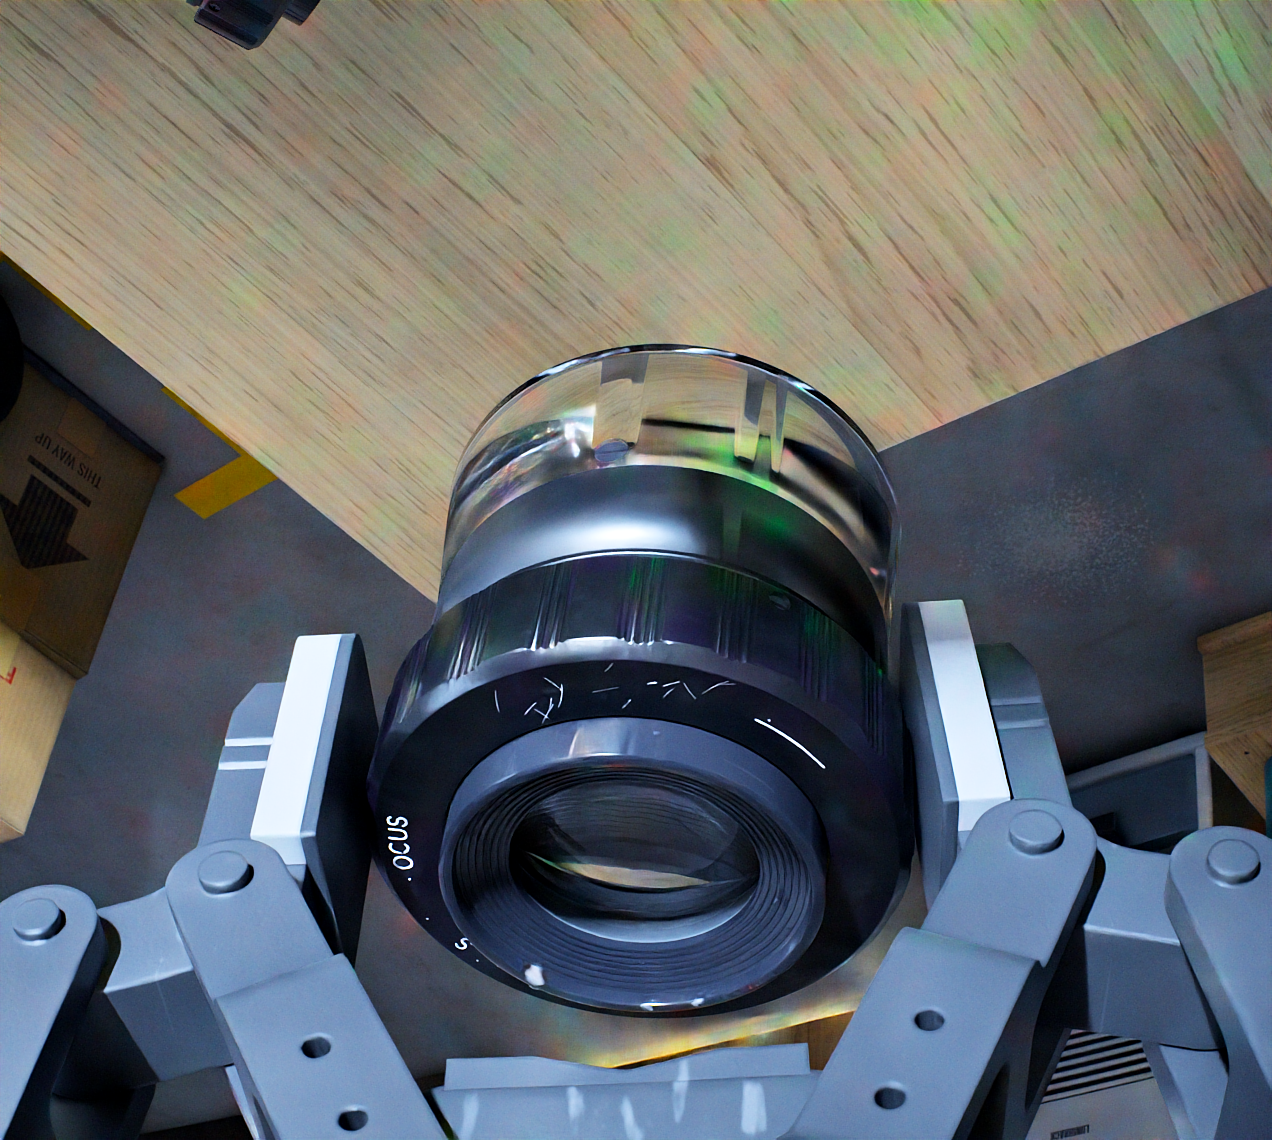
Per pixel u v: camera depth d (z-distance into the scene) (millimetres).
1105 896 177
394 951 2748
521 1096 156
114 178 466
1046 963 163
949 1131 142
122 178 466
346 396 521
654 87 427
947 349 479
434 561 573
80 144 458
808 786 197
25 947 173
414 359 506
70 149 459
